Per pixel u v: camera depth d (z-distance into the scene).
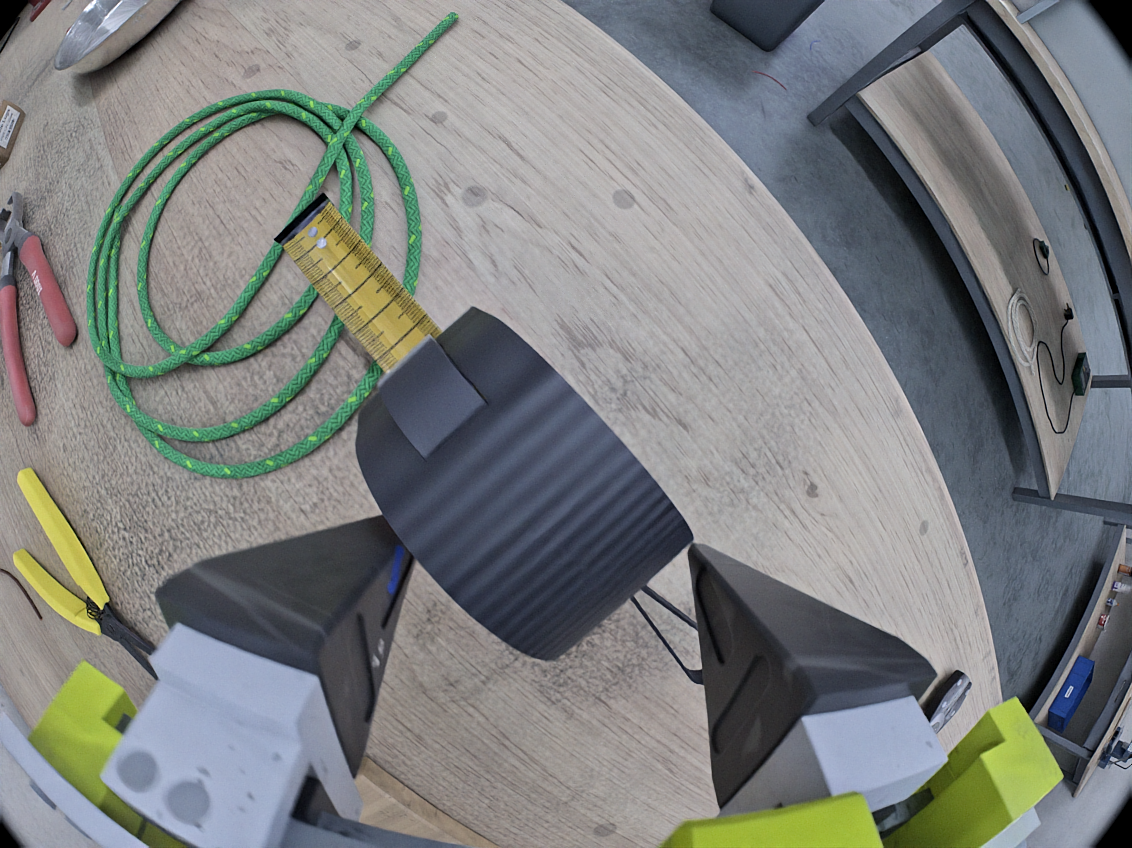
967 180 0.969
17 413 0.136
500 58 0.177
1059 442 1.061
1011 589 1.344
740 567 0.094
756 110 1.130
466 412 0.081
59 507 0.155
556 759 0.189
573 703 0.189
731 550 0.195
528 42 0.178
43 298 0.136
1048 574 1.404
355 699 0.059
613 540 0.080
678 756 0.196
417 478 0.080
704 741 0.198
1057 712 1.131
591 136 0.183
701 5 1.103
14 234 0.127
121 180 0.154
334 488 0.176
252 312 0.169
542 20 0.178
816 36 1.157
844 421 0.200
